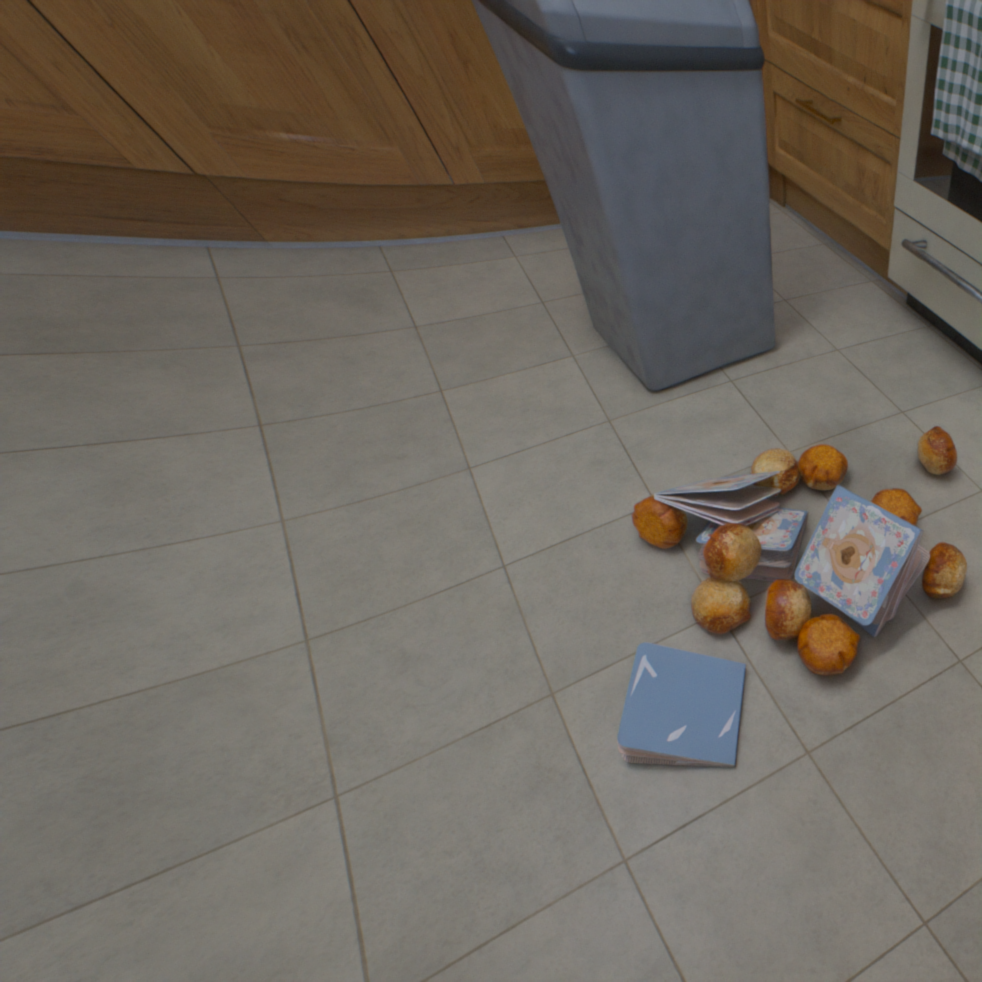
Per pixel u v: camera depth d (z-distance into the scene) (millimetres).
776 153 1760
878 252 1686
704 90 915
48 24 1084
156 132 1200
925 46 1100
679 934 706
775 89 1611
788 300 1593
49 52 1099
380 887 675
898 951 739
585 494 1088
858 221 1589
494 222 1576
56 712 742
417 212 1472
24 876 650
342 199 1389
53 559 855
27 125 1133
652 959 683
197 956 623
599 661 900
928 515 1190
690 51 865
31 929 627
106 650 791
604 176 905
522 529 1018
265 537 924
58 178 1213
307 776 731
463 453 1100
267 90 1213
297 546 923
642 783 807
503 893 693
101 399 1036
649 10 813
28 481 923
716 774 834
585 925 691
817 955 721
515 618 916
